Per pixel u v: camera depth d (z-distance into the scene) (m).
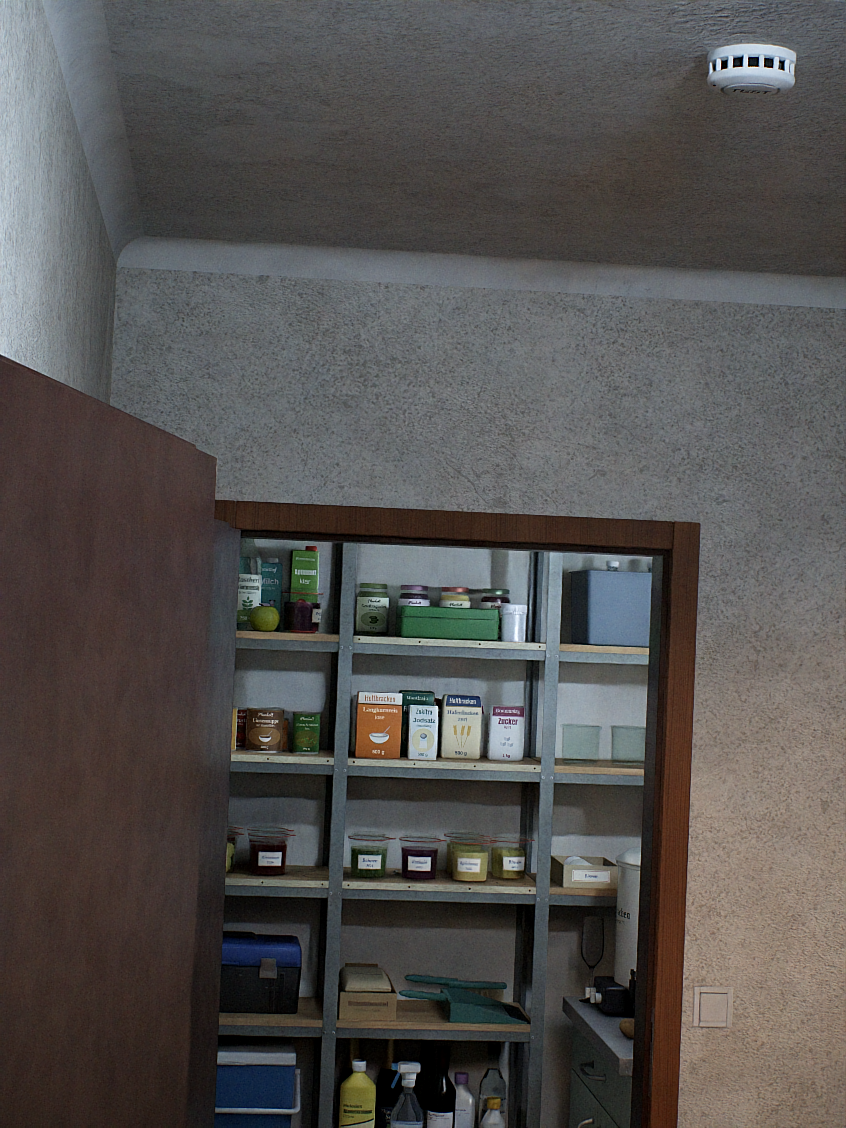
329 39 2.737
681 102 2.986
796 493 4.411
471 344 4.352
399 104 3.067
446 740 5.767
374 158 3.434
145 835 1.982
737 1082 4.369
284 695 5.943
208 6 2.611
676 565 4.367
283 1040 5.784
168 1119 2.151
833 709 4.408
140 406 4.283
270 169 3.553
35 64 2.377
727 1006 4.362
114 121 3.242
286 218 3.986
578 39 2.688
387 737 5.673
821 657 4.408
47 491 1.577
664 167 3.409
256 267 4.311
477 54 2.779
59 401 1.602
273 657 5.942
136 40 2.781
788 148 3.240
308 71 2.902
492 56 2.786
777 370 4.414
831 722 4.407
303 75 2.925
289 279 4.319
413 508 4.332
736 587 4.394
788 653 4.401
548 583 5.672
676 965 4.346
